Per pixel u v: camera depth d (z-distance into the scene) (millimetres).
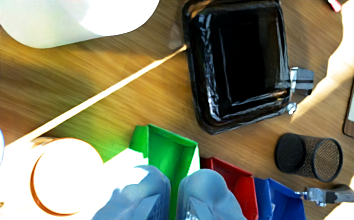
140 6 476
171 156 775
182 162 778
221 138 836
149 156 752
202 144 813
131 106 735
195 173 191
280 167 905
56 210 579
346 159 1027
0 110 628
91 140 700
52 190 575
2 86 628
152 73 753
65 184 584
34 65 650
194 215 179
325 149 989
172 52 773
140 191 185
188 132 796
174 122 780
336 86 1000
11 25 591
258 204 841
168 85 771
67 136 680
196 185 186
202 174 188
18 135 642
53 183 575
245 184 836
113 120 719
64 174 582
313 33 955
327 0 958
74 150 588
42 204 569
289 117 927
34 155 562
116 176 725
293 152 868
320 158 981
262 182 857
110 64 713
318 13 961
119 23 464
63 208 583
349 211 1039
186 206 190
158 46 757
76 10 440
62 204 582
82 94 690
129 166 709
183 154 784
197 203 183
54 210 577
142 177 186
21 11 529
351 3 1016
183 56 785
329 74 987
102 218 172
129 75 731
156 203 184
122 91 725
